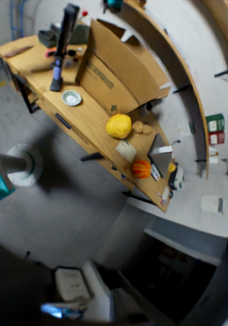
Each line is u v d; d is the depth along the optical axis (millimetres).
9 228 549
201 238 1008
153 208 1243
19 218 670
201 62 218
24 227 686
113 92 333
